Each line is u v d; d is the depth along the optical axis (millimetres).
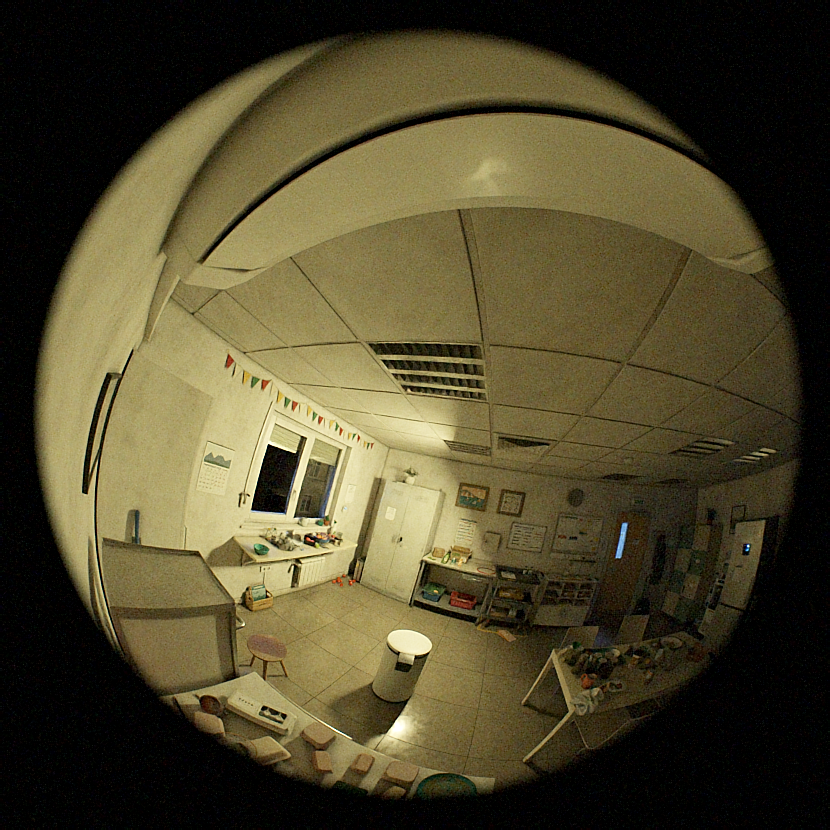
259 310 959
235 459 1619
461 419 1848
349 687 907
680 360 492
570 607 2175
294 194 120
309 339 1176
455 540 3467
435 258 565
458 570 2808
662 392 700
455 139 74
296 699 578
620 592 2122
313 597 2245
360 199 149
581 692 412
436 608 2832
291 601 1941
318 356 1365
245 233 158
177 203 80
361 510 3725
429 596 2808
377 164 102
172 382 720
